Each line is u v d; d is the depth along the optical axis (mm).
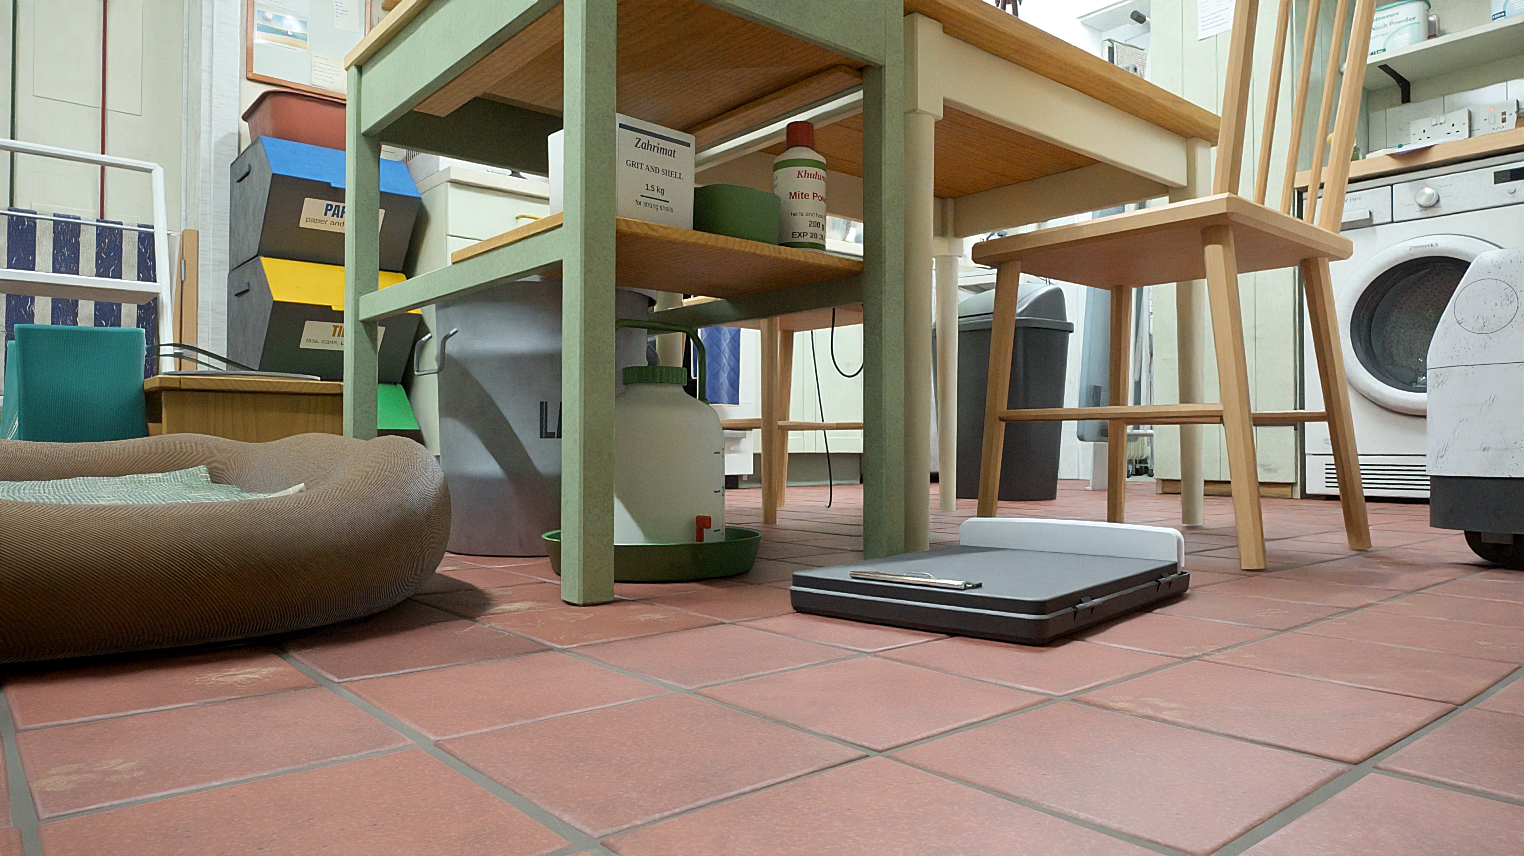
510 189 2692
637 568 1024
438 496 830
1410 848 355
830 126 1697
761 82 1222
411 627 778
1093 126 1551
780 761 449
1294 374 2675
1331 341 1379
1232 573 1119
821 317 2043
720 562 1056
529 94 1264
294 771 440
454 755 461
